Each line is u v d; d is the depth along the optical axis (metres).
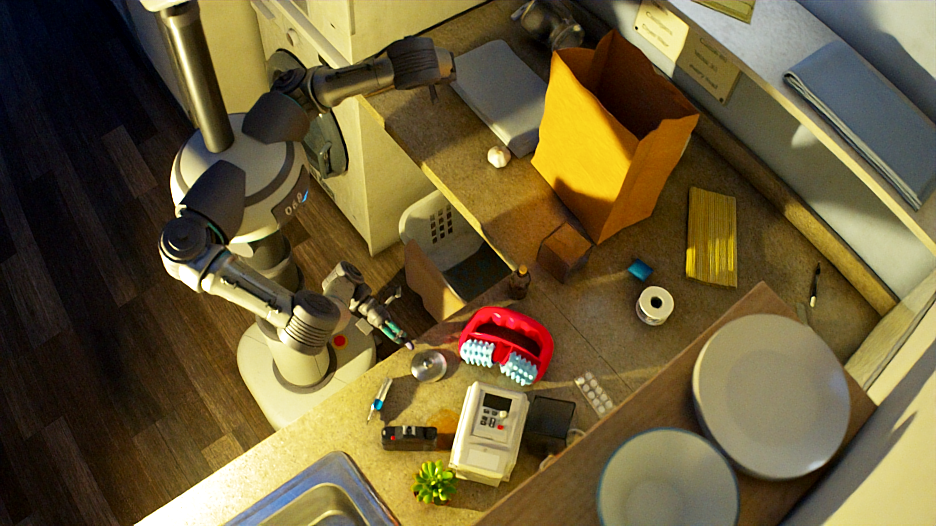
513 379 1.400
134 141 2.763
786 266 1.566
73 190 2.630
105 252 2.503
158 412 2.224
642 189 1.485
